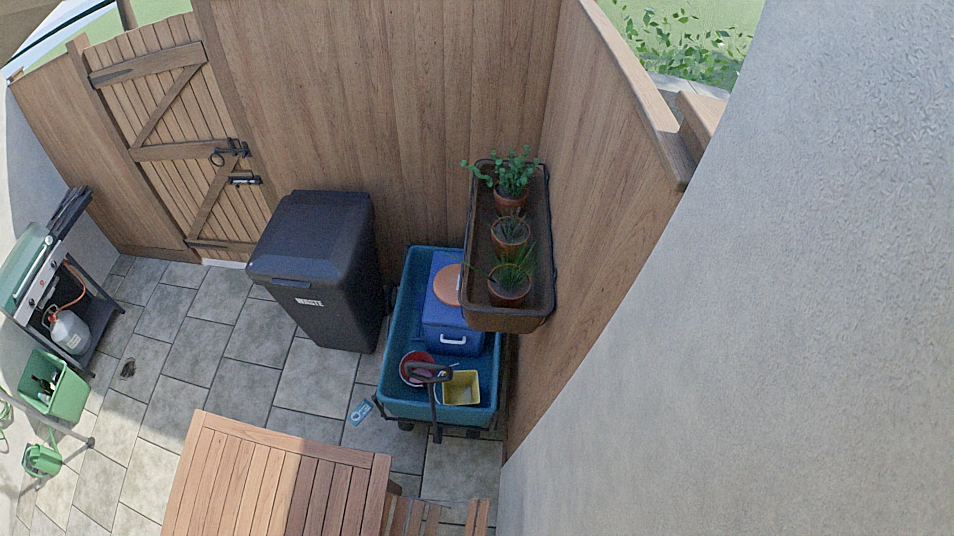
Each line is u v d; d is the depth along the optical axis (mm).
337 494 1068
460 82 1343
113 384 1919
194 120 1567
